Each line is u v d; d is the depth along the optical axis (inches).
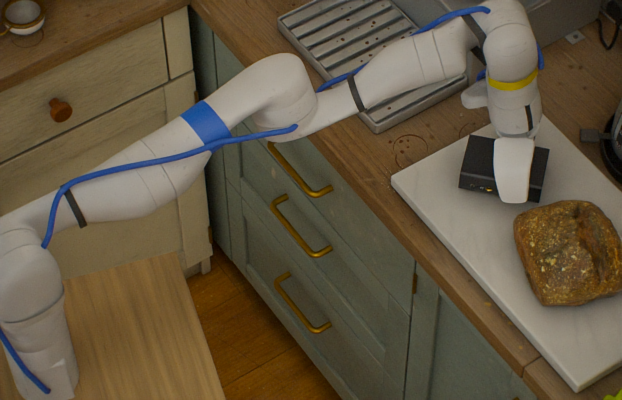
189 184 78.09
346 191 96.60
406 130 94.19
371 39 97.68
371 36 97.84
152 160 76.36
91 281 89.29
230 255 125.94
